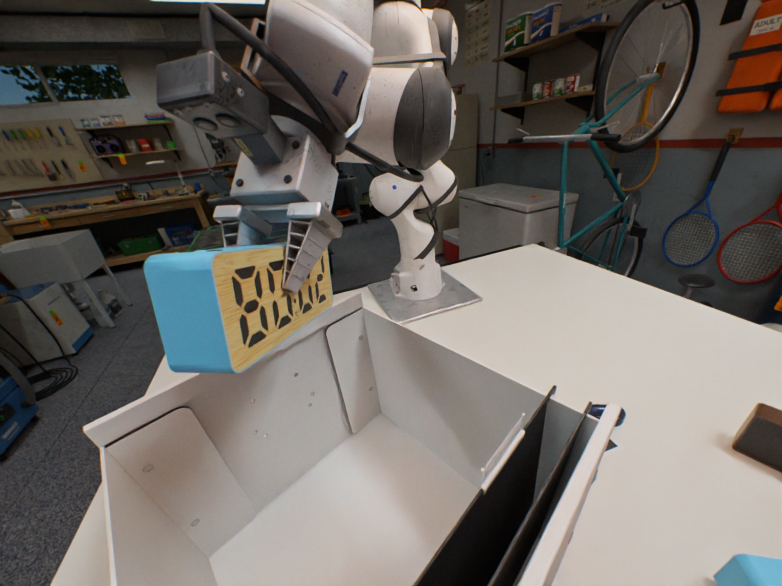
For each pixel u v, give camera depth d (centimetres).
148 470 33.3
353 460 52.7
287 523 45.1
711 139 163.0
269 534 44.0
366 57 19.1
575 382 63.4
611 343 72.8
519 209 223.2
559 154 246.8
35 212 413.9
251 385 39.7
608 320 80.8
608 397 59.3
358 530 43.3
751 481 44.2
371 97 30.6
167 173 459.1
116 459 30.9
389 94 30.3
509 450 24.4
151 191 459.1
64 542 130.3
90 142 399.6
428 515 44.1
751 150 151.1
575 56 215.0
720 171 163.1
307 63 19.3
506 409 34.5
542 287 99.7
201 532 40.3
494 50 278.5
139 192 454.2
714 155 163.6
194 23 376.0
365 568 39.5
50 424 191.3
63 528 135.4
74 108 395.3
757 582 30.5
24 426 183.3
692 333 73.1
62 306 256.9
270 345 19.9
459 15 306.9
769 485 43.6
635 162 198.5
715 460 47.2
